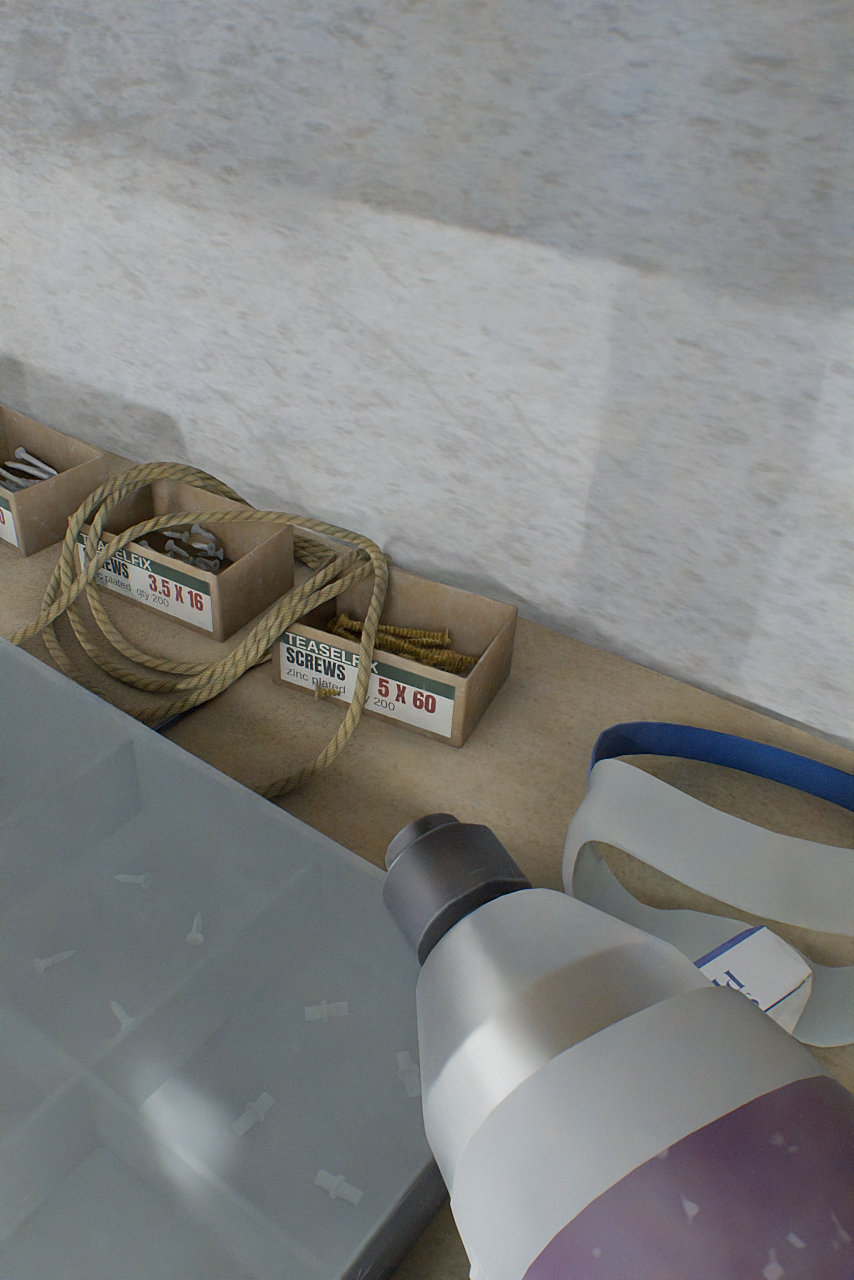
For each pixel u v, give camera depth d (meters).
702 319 0.519
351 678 0.537
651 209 0.506
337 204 0.601
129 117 0.652
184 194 0.659
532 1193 0.134
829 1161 0.128
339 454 0.694
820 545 0.542
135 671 0.567
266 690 0.561
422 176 0.563
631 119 0.490
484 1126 0.145
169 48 0.611
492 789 0.511
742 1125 0.132
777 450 0.530
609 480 0.593
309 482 0.722
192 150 0.638
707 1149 0.130
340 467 0.700
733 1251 0.119
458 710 0.518
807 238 0.473
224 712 0.544
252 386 0.707
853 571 0.539
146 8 0.606
